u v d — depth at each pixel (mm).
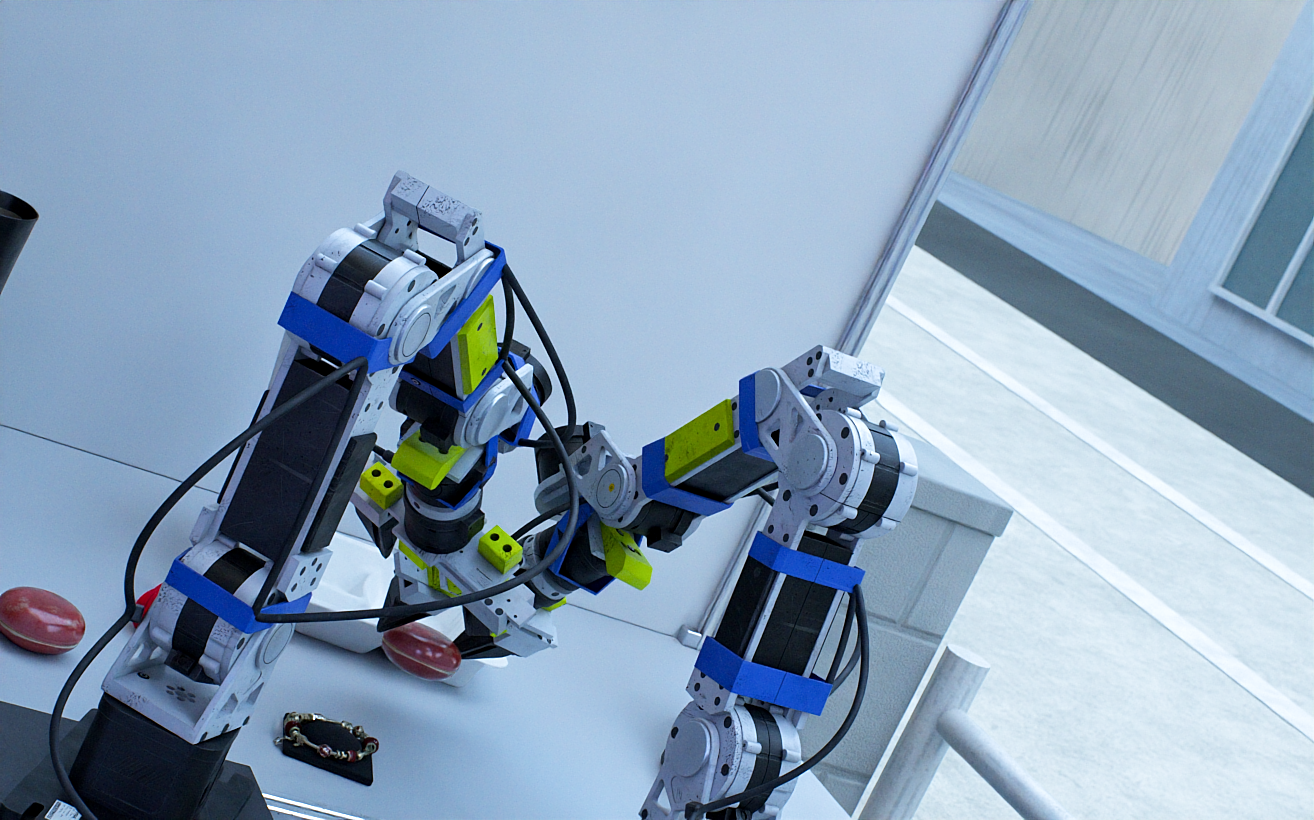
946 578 2981
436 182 2469
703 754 1780
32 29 2276
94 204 2353
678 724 1828
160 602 1597
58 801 1574
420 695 2206
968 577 2993
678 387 2648
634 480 1948
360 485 1965
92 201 2352
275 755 1929
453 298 1612
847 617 1820
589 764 2235
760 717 1801
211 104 2360
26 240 2210
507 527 2633
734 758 1768
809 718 2979
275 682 2077
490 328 1713
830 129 2604
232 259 2421
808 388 1895
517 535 1988
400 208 1614
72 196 2343
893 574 2949
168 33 2322
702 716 1808
